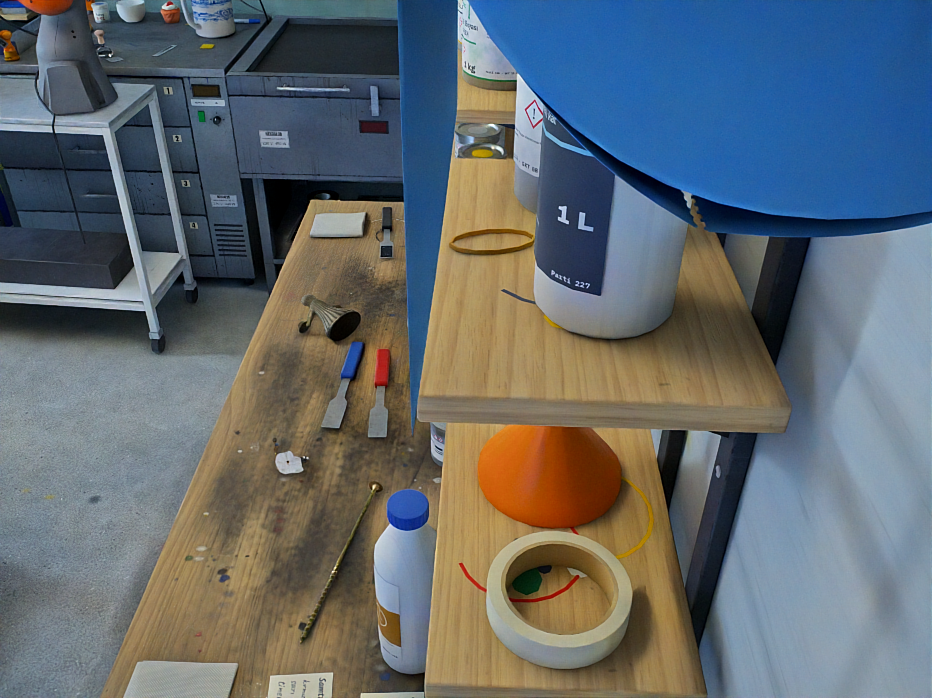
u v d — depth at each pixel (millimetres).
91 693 2000
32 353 3111
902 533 336
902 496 336
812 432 430
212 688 1013
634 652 580
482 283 511
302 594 1134
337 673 1037
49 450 2686
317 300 1639
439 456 1325
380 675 1035
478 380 432
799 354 451
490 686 559
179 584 1145
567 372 439
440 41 217
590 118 134
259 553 1190
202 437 2743
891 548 344
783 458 470
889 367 350
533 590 622
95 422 2799
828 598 404
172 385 2964
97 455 2669
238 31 3357
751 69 129
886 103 131
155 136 3000
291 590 1138
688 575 622
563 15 125
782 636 464
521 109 557
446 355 450
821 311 423
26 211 3312
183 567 1169
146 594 1131
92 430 2766
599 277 437
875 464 360
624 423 427
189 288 3346
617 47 127
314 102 2893
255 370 1538
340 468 1332
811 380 433
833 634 397
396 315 1692
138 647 1065
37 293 3034
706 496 628
